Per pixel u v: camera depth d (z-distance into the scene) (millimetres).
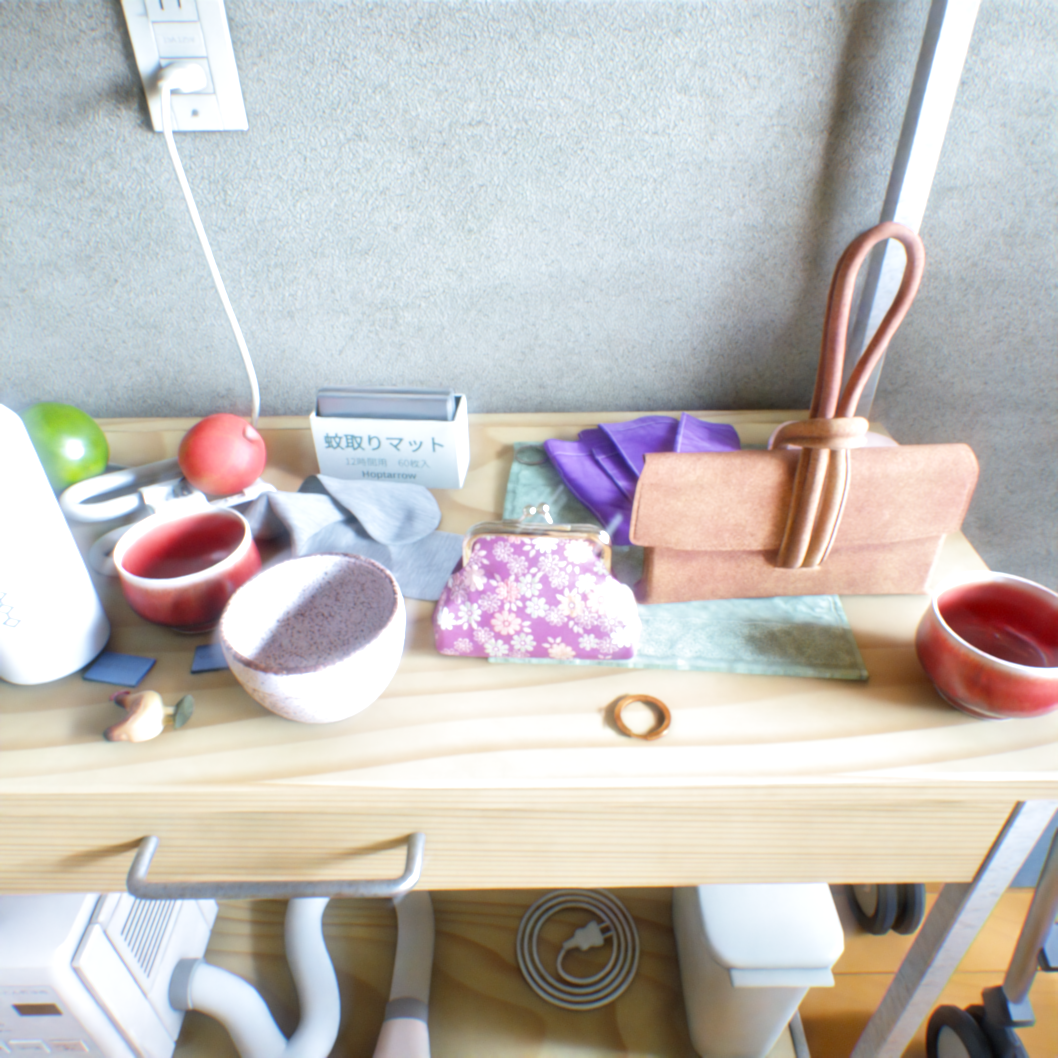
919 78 581
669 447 651
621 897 1031
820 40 595
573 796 429
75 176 645
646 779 424
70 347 731
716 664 484
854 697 467
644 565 531
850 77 609
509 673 485
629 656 477
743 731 448
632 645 473
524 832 482
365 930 1000
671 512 478
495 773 427
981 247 686
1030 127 631
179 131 627
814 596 533
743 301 712
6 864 497
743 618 516
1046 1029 962
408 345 733
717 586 517
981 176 652
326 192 654
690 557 502
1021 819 479
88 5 578
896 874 514
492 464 678
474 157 640
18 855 491
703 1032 837
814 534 485
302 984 911
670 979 950
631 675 483
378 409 619
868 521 487
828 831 485
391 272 694
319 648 481
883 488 474
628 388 761
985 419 784
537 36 591
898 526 490
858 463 468
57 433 605
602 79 608
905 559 511
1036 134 634
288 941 953
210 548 554
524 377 753
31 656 462
